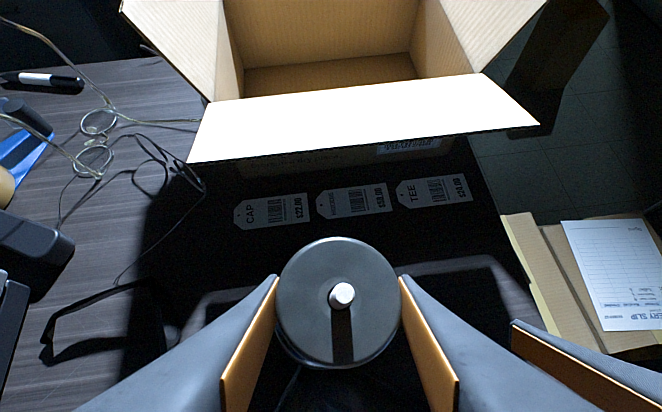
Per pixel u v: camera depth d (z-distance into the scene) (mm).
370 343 132
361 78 527
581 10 1597
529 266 812
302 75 532
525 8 307
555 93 1749
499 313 357
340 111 301
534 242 841
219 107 321
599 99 1723
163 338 310
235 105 322
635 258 874
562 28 1488
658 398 114
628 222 923
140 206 428
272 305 135
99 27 1498
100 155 430
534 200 1447
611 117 1664
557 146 1583
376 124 280
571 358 133
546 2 291
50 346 349
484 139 1611
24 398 327
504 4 328
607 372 125
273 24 486
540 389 73
